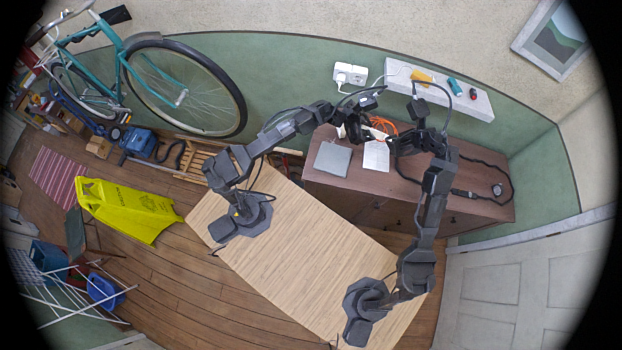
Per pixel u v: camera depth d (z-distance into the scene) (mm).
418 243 445
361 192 915
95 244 1503
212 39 829
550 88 515
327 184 919
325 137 1010
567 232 503
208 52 907
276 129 546
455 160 395
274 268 825
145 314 1298
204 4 654
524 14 356
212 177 522
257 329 1334
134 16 685
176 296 1402
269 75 1002
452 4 465
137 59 979
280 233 884
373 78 876
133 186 1775
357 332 672
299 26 718
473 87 711
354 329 678
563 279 450
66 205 1638
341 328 724
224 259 833
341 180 924
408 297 455
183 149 1910
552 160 665
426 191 413
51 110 1318
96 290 1228
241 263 829
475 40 540
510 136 871
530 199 799
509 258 854
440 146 398
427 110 443
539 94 573
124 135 1775
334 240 874
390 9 566
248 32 777
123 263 1463
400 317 732
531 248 710
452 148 388
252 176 987
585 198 434
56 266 986
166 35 811
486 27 476
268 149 536
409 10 546
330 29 705
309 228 894
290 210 925
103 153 1841
